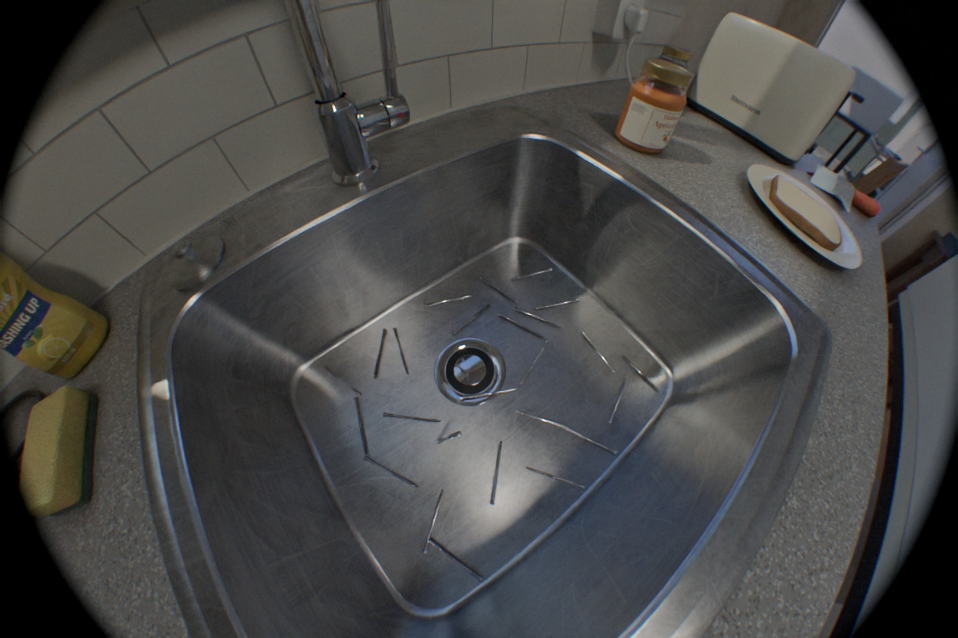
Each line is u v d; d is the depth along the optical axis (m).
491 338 0.364
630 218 0.288
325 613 0.140
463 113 0.351
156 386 0.150
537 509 0.263
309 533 0.191
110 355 0.162
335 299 0.311
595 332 0.369
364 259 0.301
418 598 0.216
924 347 0.239
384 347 0.356
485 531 0.252
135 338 0.172
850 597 0.144
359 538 0.243
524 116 0.343
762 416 0.153
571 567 0.175
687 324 0.289
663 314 0.313
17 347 0.096
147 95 0.139
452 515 0.260
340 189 0.256
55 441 0.094
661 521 0.153
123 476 0.117
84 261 0.170
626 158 0.299
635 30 0.337
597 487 0.269
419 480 0.278
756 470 0.128
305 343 0.323
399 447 0.295
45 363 0.119
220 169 0.229
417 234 0.327
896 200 0.859
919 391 0.215
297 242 0.234
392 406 0.318
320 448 0.290
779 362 0.180
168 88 0.148
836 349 0.170
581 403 0.321
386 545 0.242
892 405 0.263
